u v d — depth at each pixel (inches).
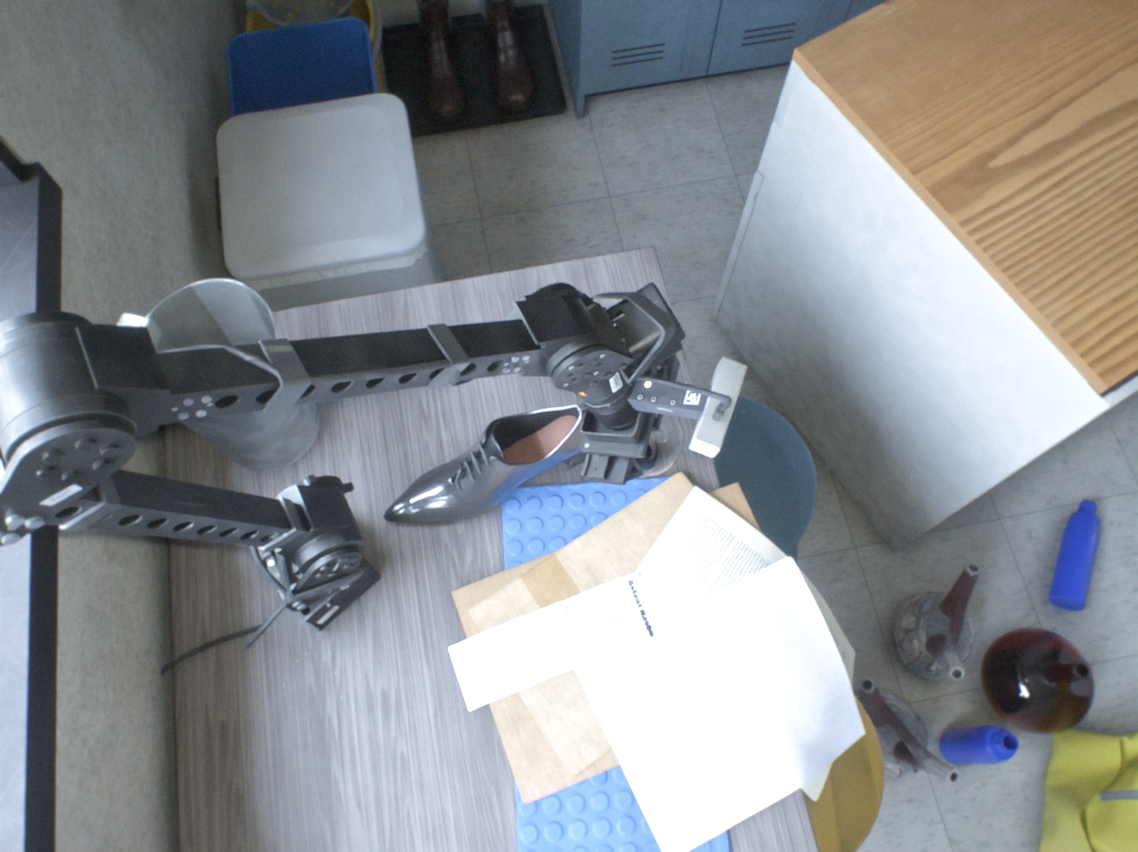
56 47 39.78
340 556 33.76
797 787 37.00
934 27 49.60
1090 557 67.52
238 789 37.09
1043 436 47.45
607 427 35.75
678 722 37.62
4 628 28.45
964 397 51.79
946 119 47.30
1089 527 68.30
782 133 54.31
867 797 47.46
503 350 27.69
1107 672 66.83
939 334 50.84
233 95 64.41
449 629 39.46
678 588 39.59
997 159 46.36
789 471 54.17
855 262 54.50
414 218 54.65
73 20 42.24
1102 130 47.02
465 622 39.38
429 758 37.51
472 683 38.45
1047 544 70.42
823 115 49.93
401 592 40.07
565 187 82.90
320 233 54.11
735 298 71.77
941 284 48.44
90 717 32.18
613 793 36.82
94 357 19.91
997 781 64.09
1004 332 45.98
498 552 40.72
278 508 31.80
